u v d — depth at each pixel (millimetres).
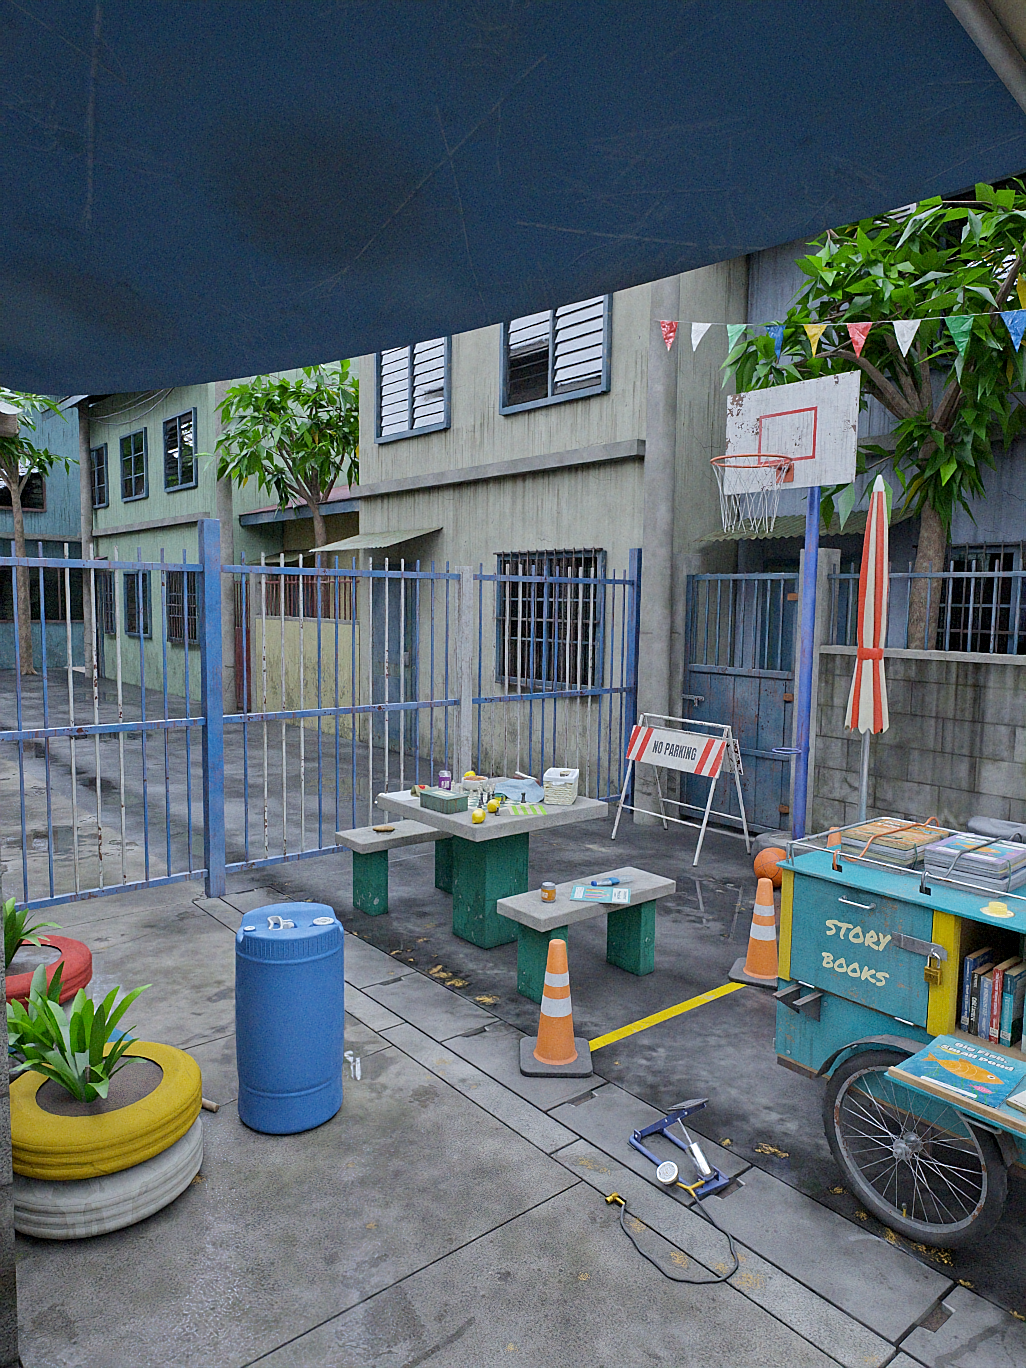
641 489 7329
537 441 8257
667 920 4987
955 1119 2478
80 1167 2412
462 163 284
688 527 7661
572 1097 3204
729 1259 2428
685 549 7660
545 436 8172
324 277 346
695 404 7588
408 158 283
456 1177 2752
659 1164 2809
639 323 7259
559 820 4389
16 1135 2429
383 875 5000
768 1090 3268
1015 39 246
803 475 5443
